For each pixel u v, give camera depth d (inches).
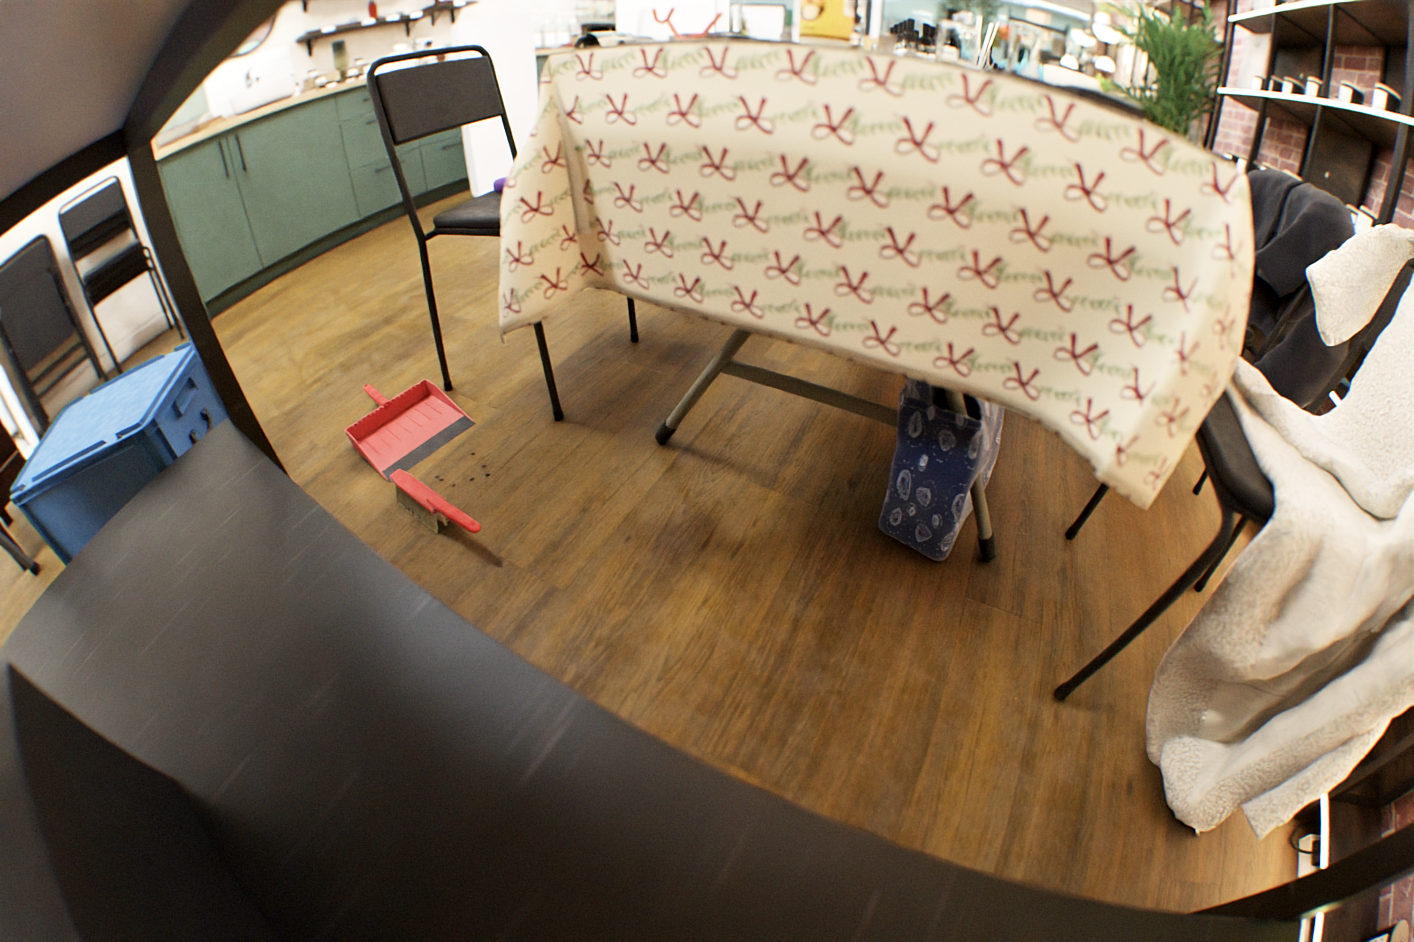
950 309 20.40
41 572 27.64
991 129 14.85
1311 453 14.91
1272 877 12.99
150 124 12.10
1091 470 41.37
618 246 27.05
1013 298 18.79
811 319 24.02
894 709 26.83
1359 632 11.00
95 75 5.82
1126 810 20.12
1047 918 11.21
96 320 47.25
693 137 20.59
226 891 9.48
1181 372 14.19
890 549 35.31
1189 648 19.07
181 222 57.14
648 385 49.45
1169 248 13.72
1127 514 37.23
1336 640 12.20
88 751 7.89
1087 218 15.13
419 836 13.86
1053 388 19.98
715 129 19.93
